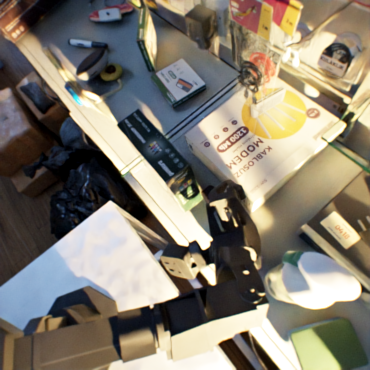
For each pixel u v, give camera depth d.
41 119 1.631
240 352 1.277
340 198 0.454
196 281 1.303
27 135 1.575
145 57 0.676
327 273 0.224
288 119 0.521
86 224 0.728
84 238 0.713
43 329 0.486
